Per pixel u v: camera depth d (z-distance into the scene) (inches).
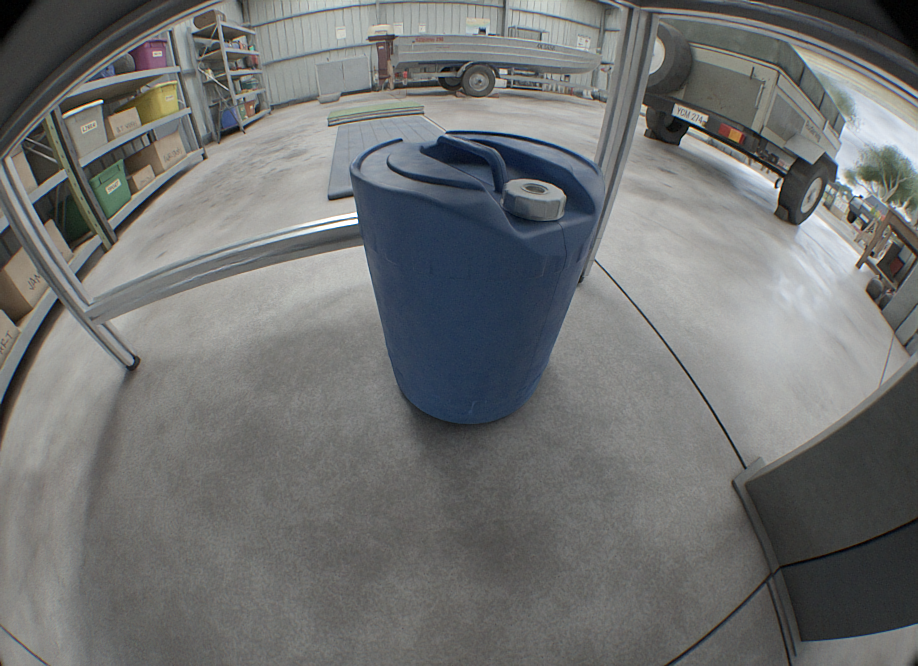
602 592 13.09
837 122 34.62
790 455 12.68
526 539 15.34
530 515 16.21
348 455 18.35
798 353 24.30
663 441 18.78
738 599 10.98
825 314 30.34
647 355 23.67
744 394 20.98
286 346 23.82
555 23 184.76
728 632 9.72
